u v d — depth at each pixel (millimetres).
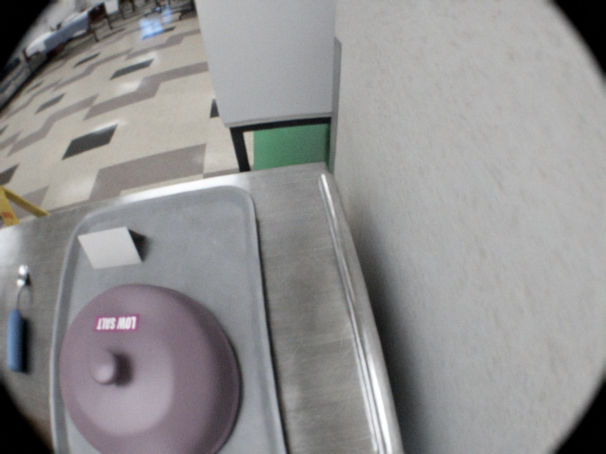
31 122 2674
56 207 1725
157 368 241
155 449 200
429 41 220
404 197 361
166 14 4712
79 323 266
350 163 600
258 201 437
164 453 200
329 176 420
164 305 287
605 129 78
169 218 421
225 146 1945
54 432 212
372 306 583
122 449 193
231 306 345
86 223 406
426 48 229
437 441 291
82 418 203
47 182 1899
